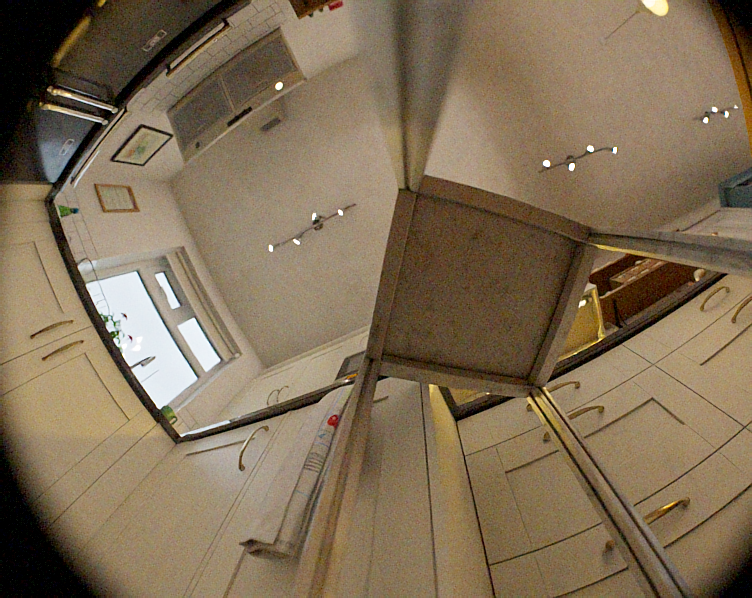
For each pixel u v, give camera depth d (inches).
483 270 21.59
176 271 73.39
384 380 28.04
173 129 48.49
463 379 22.81
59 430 17.66
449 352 23.70
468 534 13.62
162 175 69.72
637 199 77.40
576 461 15.01
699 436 13.27
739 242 7.16
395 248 19.65
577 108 69.42
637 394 20.32
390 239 19.46
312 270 85.87
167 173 70.73
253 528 11.18
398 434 19.10
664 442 14.89
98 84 15.27
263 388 72.31
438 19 2.23
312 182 77.84
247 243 83.08
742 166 69.27
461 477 19.51
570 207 79.31
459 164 76.37
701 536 8.18
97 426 22.86
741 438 10.74
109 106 17.70
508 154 75.09
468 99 70.28
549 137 72.93
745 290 20.56
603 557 10.72
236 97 47.41
